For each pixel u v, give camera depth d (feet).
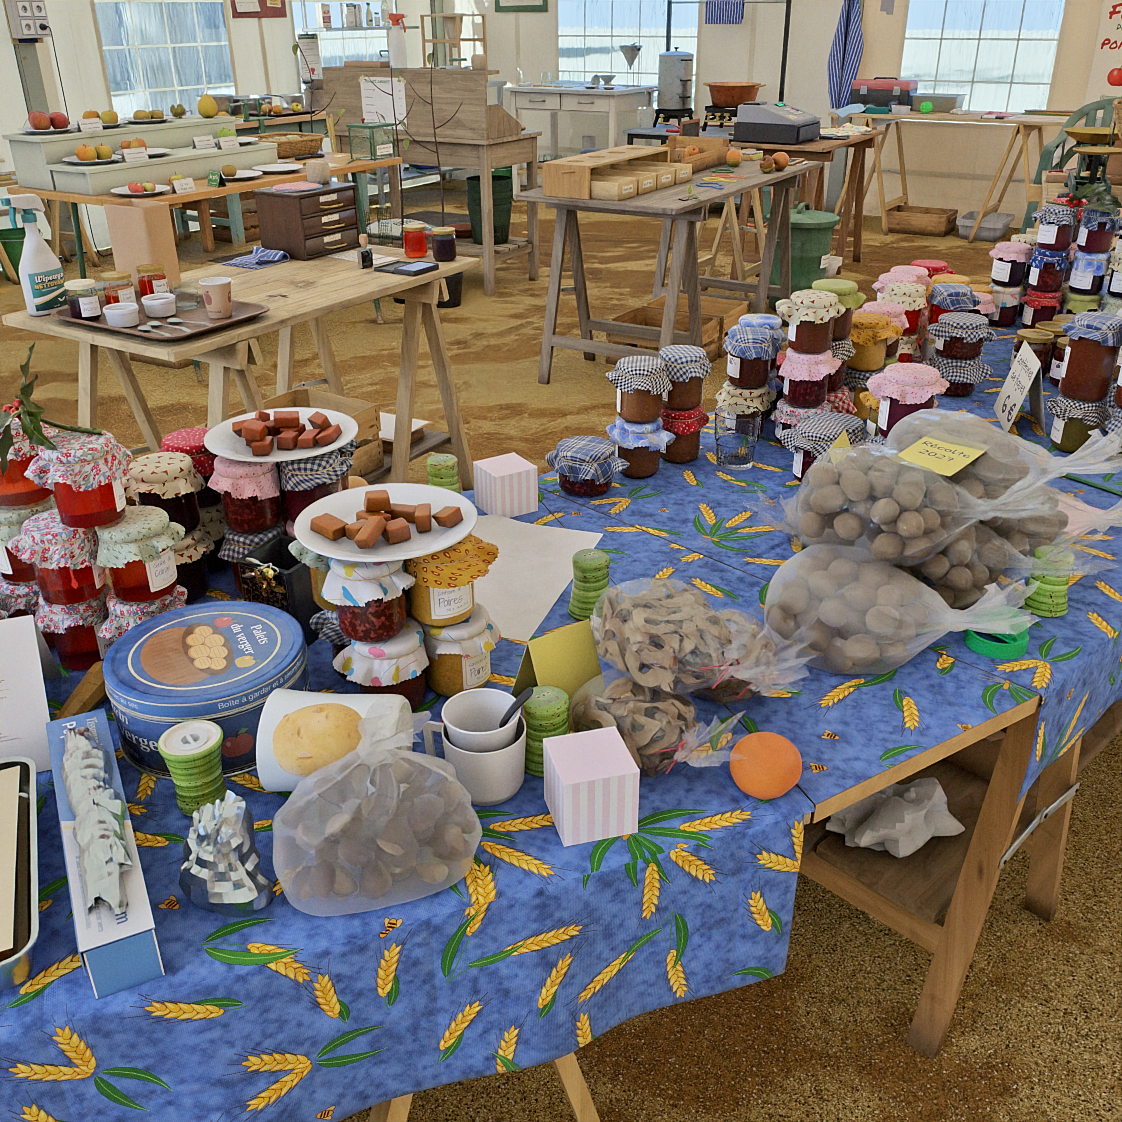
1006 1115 5.036
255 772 3.350
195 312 8.407
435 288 9.683
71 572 3.627
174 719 3.207
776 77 26.397
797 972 5.788
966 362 6.377
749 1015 5.544
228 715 3.243
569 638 3.526
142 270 8.492
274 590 3.842
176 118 16.121
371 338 16.935
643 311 16.085
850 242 23.501
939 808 5.617
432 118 18.419
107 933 2.557
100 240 23.310
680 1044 5.392
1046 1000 5.615
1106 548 4.685
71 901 2.650
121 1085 2.710
